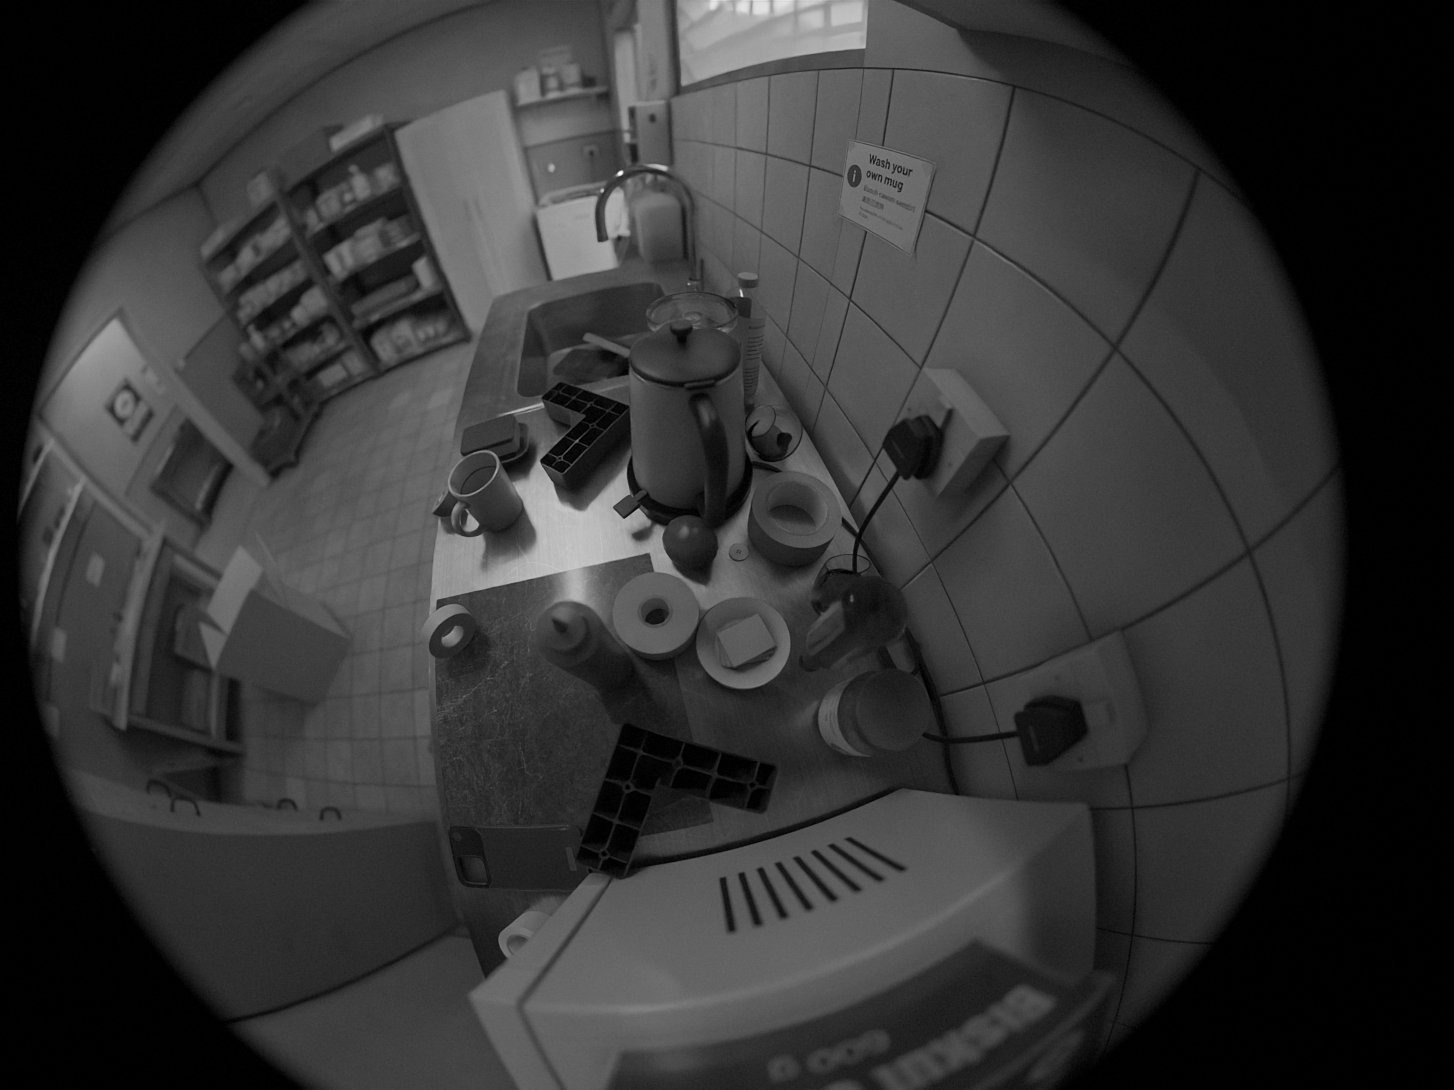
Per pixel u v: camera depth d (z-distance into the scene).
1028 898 0.088
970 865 0.126
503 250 1.966
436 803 1.051
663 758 0.343
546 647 0.282
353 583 1.506
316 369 2.248
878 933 0.106
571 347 1.031
